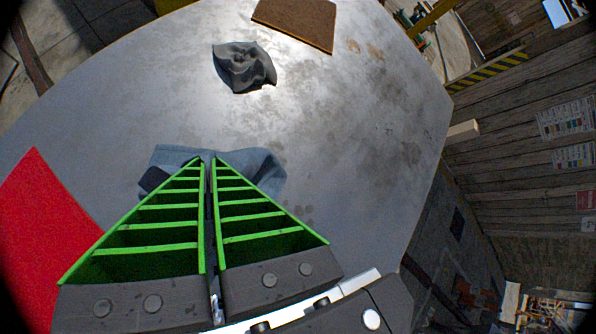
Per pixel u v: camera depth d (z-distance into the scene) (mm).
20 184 143
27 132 157
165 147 250
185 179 74
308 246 69
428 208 1848
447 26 3760
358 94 451
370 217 396
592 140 765
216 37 320
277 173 314
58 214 169
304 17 423
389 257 401
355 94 447
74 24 750
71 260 166
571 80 724
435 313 1668
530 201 1539
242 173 150
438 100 654
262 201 76
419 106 574
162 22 279
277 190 317
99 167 209
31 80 602
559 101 870
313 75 401
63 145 186
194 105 285
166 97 267
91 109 212
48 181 168
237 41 338
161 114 260
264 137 327
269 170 309
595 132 721
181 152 263
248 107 324
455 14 4789
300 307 51
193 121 280
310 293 53
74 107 199
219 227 57
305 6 433
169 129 262
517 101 1136
